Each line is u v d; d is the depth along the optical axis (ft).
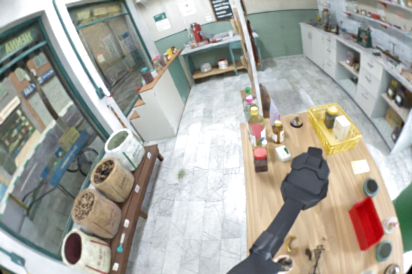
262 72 10.701
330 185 1.936
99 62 29.771
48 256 2.414
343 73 6.792
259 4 8.826
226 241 4.077
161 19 10.176
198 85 12.006
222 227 4.448
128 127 7.831
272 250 0.690
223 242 4.078
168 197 5.826
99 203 3.812
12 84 16.924
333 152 2.281
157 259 4.073
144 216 5.227
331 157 2.246
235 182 5.492
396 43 2.590
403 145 3.000
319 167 1.045
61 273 2.325
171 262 3.927
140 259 4.142
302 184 1.058
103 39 26.133
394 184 2.715
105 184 4.393
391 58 2.958
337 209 1.636
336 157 2.202
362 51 3.935
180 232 4.669
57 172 5.798
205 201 5.309
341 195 1.743
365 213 1.342
